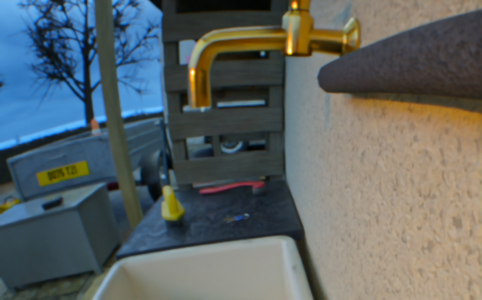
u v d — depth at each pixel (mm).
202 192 827
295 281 504
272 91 863
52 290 1209
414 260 197
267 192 877
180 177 885
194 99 208
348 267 358
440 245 165
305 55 240
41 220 1032
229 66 742
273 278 675
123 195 1499
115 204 2405
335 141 341
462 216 142
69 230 1161
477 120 118
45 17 7172
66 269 1256
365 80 149
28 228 1002
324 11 320
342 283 398
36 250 1089
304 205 653
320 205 474
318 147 439
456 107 128
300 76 550
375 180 240
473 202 132
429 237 175
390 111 194
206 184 2165
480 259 135
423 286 191
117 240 1635
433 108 146
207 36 181
